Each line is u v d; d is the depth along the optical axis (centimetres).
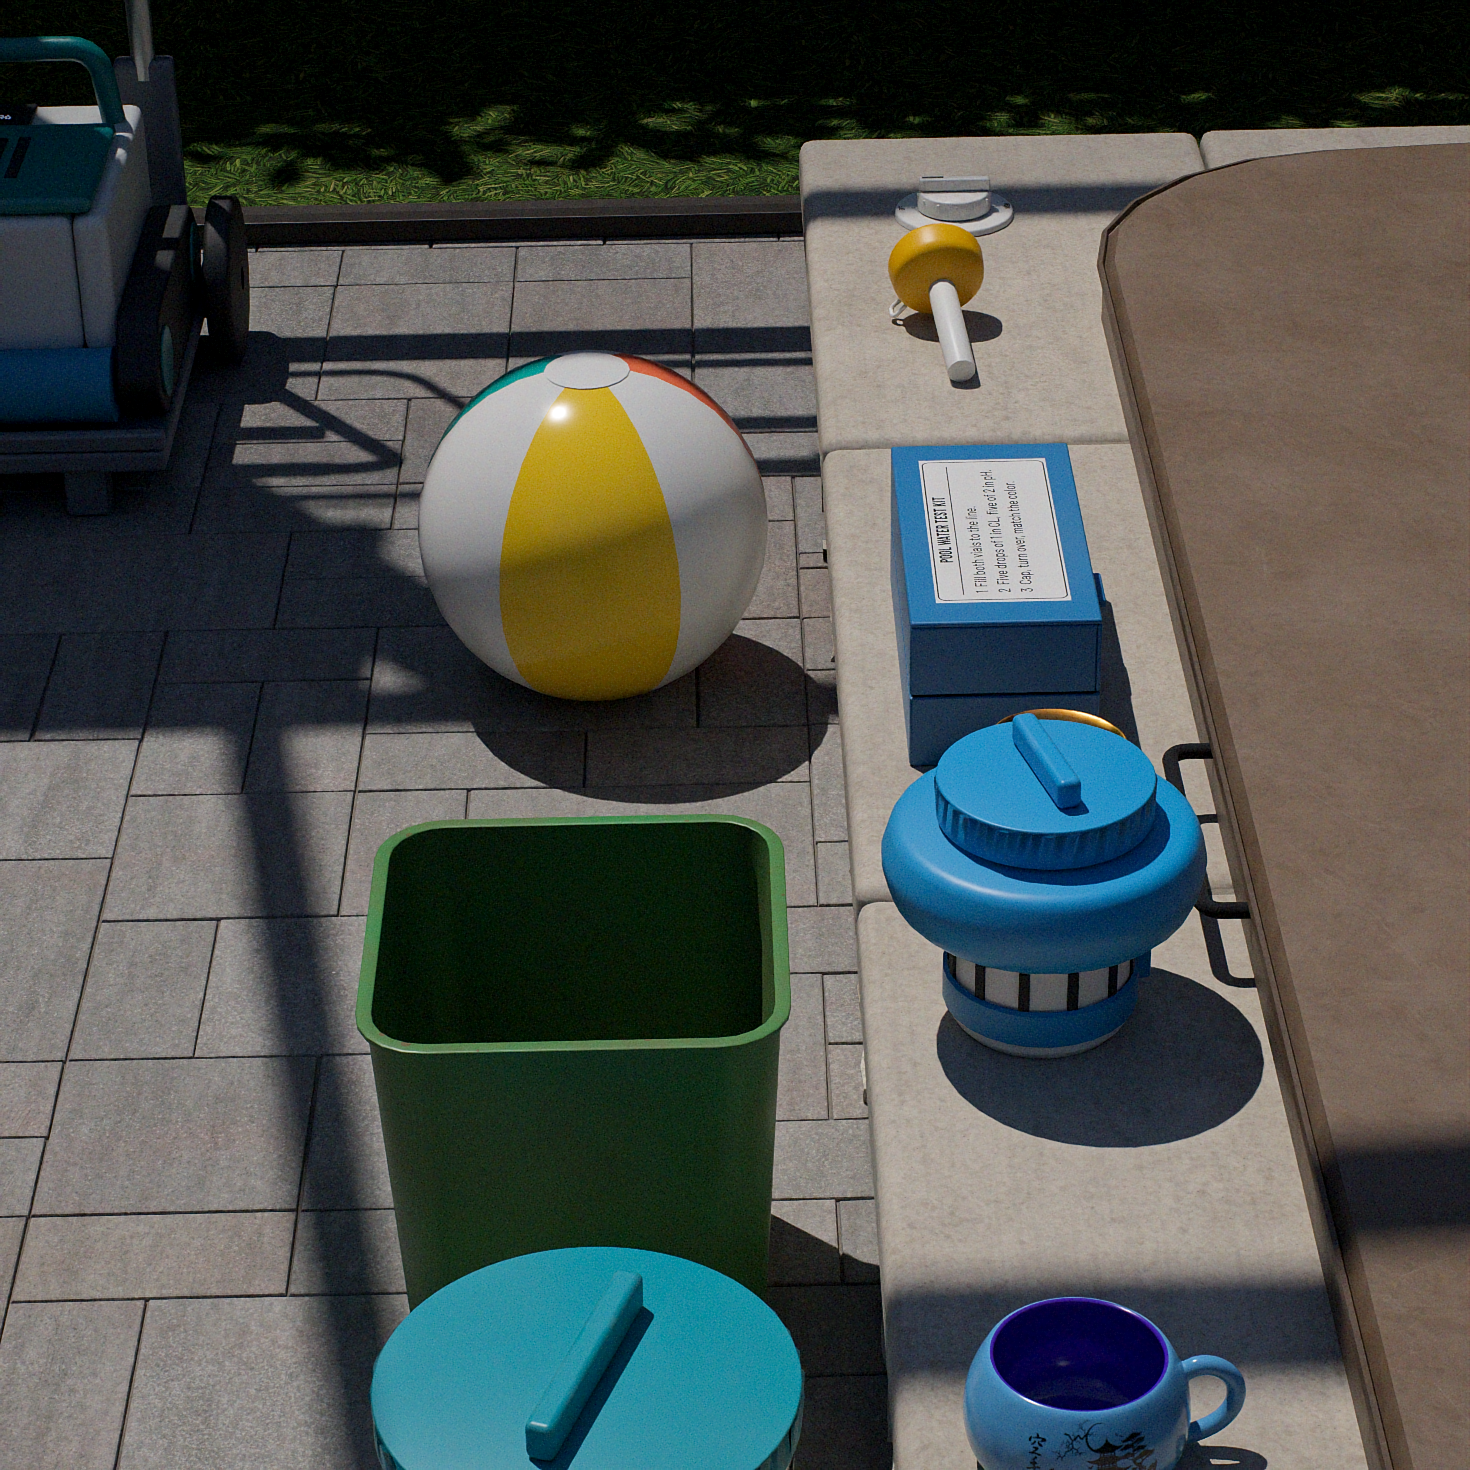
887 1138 209.6
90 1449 248.4
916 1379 191.9
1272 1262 199.5
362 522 360.9
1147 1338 186.5
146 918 302.7
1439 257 292.5
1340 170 308.2
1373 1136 197.7
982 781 210.8
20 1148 276.7
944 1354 193.6
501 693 332.5
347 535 358.7
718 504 316.4
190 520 361.9
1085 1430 179.7
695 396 320.9
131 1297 261.9
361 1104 280.7
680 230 418.0
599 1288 228.5
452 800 317.3
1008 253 313.0
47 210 355.3
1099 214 319.7
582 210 418.4
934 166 329.4
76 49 371.8
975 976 213.8
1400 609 245.4
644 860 258.2
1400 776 227.9
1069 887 206.6
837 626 260.5
